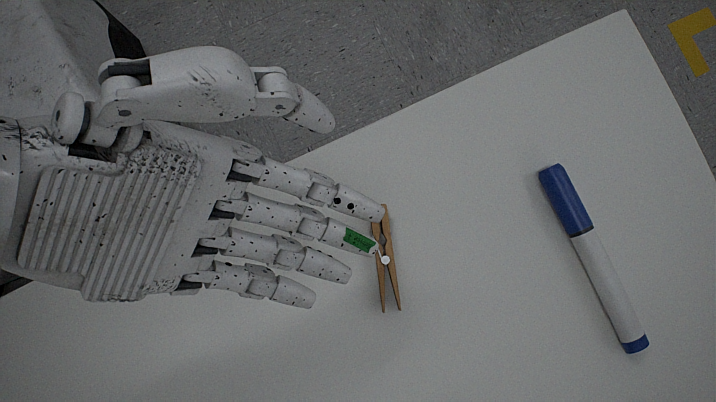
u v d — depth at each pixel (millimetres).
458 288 347
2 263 173
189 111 172
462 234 351
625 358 343
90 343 339
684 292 349
